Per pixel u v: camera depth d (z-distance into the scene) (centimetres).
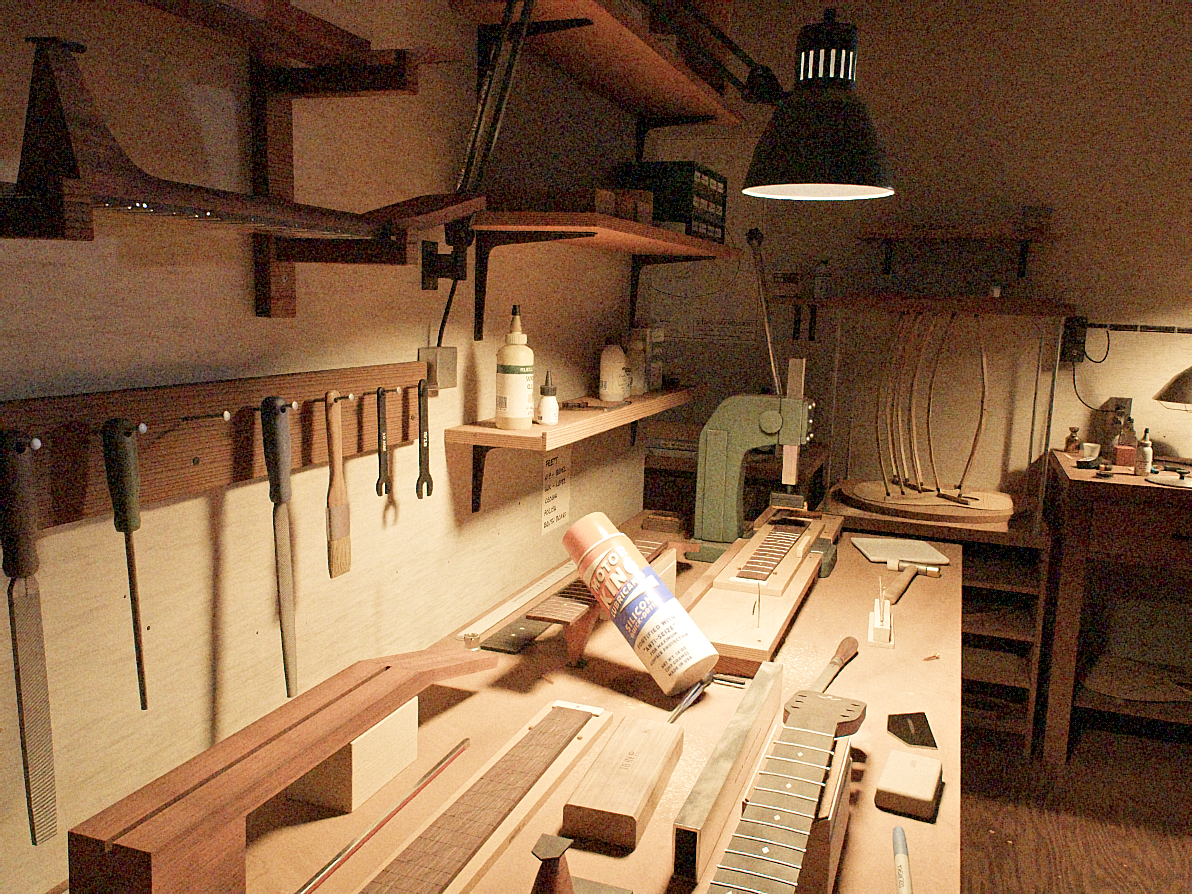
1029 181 348.4
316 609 113.7
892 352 371.3
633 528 210.5
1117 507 292.1
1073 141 342.3
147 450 85.6
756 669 129.2
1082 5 336.5
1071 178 343.9
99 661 85.2
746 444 182.9
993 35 346.6
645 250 188.1
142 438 85.0
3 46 72.7
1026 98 345.5
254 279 99.3
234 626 100.8
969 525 306.5
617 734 104.7
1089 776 300.0
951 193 357.4
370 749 95.6
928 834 93.6
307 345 108.1
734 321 390.2
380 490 115.6
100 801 86.7
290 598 99.8
